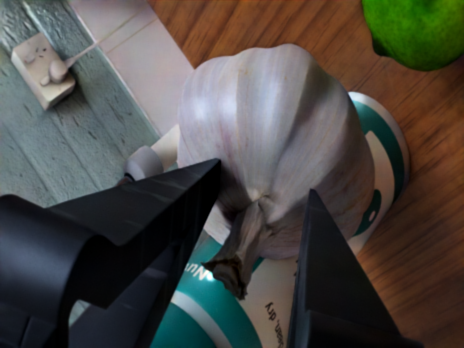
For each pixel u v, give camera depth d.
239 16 0.306
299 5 0.280
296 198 0.169
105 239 0.114
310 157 0.167
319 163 0.167
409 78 0.259
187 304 0.204
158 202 0.142
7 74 1.303
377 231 0.305
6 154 1.241
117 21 1.465
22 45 1.303
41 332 0.103
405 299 0.312
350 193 0.176
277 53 0.175
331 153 0.168
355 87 0.279
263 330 0.209
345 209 0.177
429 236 0.286
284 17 0.288
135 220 0.132
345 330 0.101
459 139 0.256
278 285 0.217
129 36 1.465
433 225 0.282
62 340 0.107
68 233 0.108
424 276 0.298
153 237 0.137
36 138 1.281
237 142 0.169
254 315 0.208
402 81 0.262
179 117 0.184
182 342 0.194
